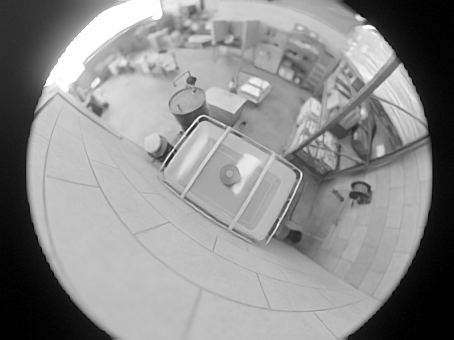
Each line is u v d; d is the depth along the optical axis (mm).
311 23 848
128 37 2932
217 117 2409
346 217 1116
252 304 203
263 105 2720
